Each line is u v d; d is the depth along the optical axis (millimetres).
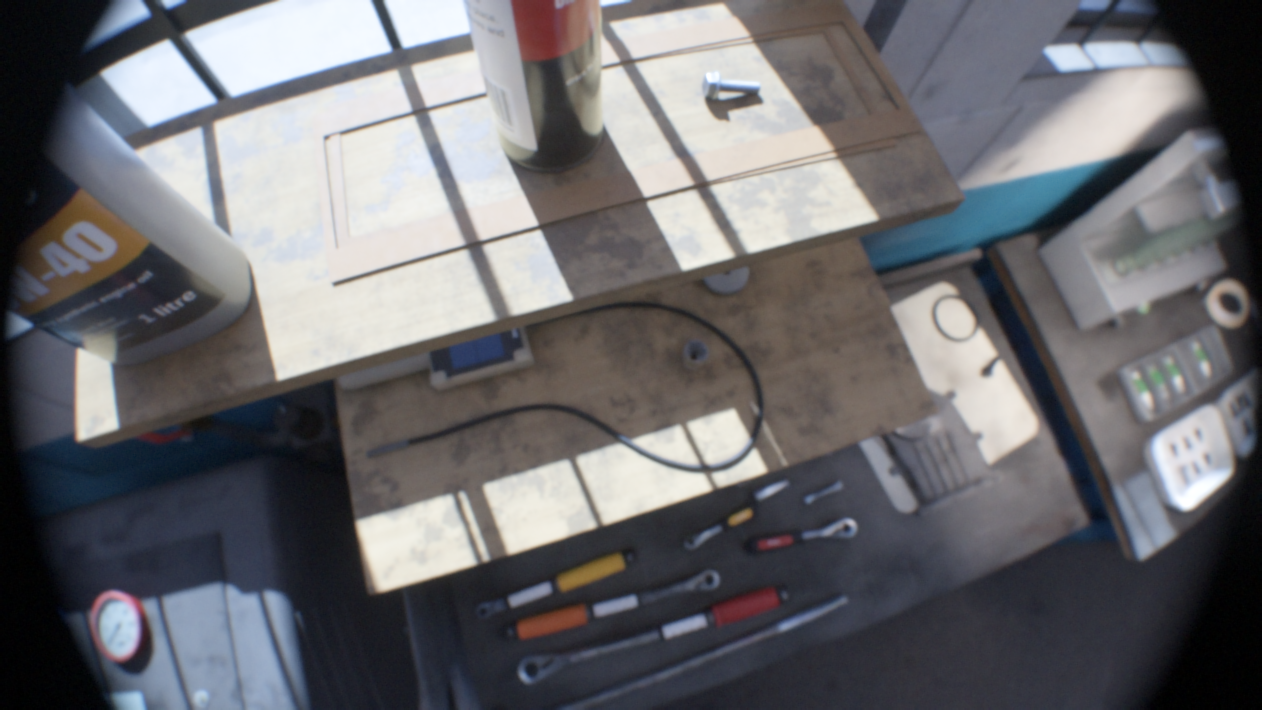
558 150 307
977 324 1098
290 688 581
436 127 335
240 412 831
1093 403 1012
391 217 313
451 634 1202
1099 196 1133
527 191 321
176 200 237
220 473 664
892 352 696
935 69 553
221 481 654
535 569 931
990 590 1736
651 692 875
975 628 1695
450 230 309
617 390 666
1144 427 999
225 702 564
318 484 785
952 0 461
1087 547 1787
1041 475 1012
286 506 680
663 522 964
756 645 904
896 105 355
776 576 941
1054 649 1673
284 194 316
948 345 1090
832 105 352
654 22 370
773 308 709
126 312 234
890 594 936
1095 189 1079
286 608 616
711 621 888
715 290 703
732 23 370
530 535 609
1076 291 1036
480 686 867
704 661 876
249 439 773
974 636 1687
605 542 949
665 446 647
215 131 331
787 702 1614
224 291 268
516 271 305
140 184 210
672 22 371
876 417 667
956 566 954
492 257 307
